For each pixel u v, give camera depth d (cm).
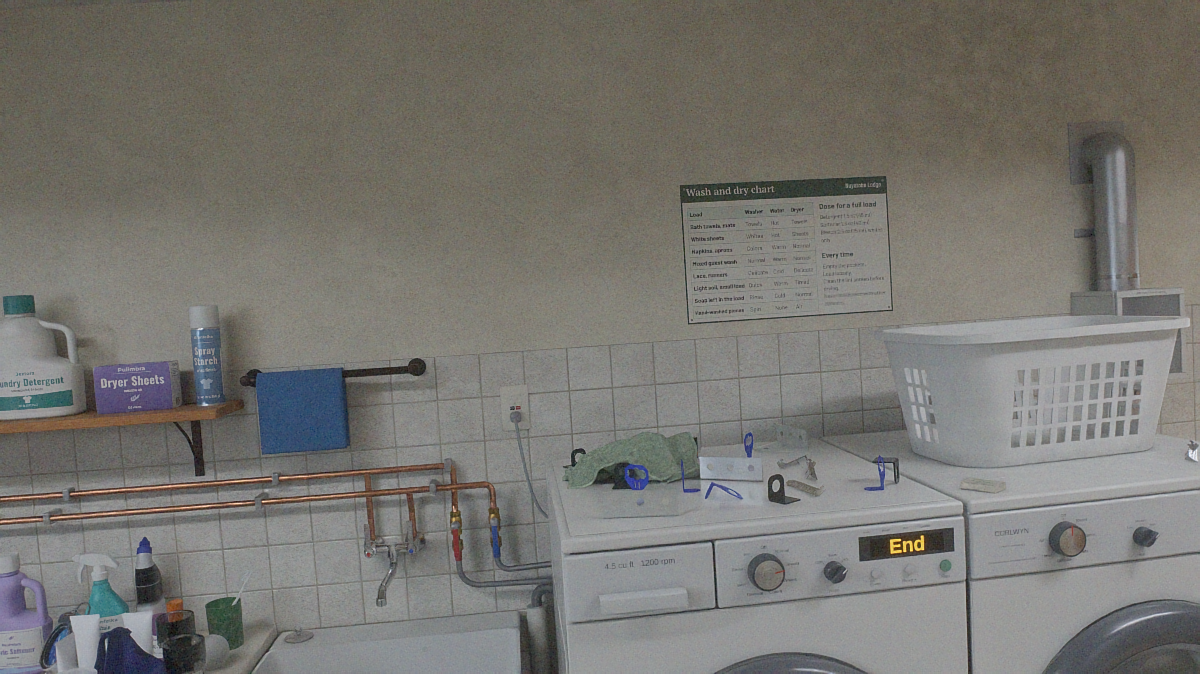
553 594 202.7
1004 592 141.7
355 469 207.8
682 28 212.6
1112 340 161.6
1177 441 174.9
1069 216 225.8
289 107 202.9
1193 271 230.5
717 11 213.4
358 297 206.3
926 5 219.3
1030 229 224.7
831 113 217.6
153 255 200.7
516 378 211.3
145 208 200.1
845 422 221.0
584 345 212.8
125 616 173.8
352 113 204.6
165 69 199.4
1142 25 226.3
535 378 211.8
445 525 210.7
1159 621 140.4
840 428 220.9
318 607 208.1
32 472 199.4
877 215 219.6
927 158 220.8
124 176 199.3
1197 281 230.8
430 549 210.5
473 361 210.0
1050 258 225.6
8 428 179.7
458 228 208.3
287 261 204.2
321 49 203.2
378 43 204.6
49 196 197.6
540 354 211.7
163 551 203.4
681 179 213.9
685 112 213.4
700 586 135.5
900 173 220.2
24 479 199.3
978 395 160.1
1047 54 223.5
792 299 217.9
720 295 215.8
